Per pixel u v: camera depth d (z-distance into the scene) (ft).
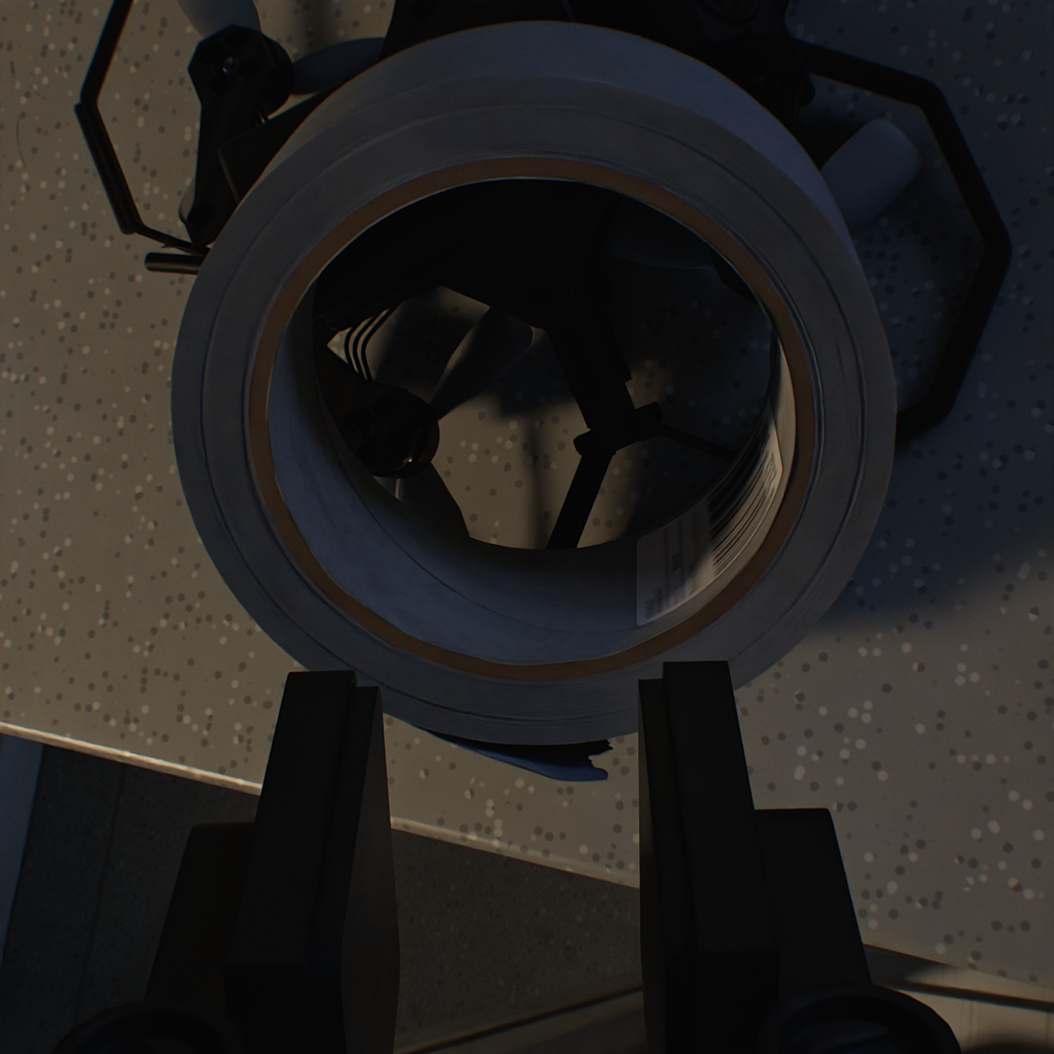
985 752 1.120
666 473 1.217
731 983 0.409
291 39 1.363
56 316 1.417
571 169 0.942
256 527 1.025
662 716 0.499
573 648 1.060
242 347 0.986
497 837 1.234
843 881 0.471
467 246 1.144
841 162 1.156
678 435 1.178
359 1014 0.451
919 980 3.651
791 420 1.010
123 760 1.357
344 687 0.509
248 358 0.989
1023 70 1.156
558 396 1.252
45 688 1.384
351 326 1.189
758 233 0.950
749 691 1.180
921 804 1.131
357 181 0.950
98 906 4.923
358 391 1.194
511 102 0.931
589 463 1.188
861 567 1.161
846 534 1.010
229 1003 0.412
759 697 1.177
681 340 1.222
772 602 1.028
